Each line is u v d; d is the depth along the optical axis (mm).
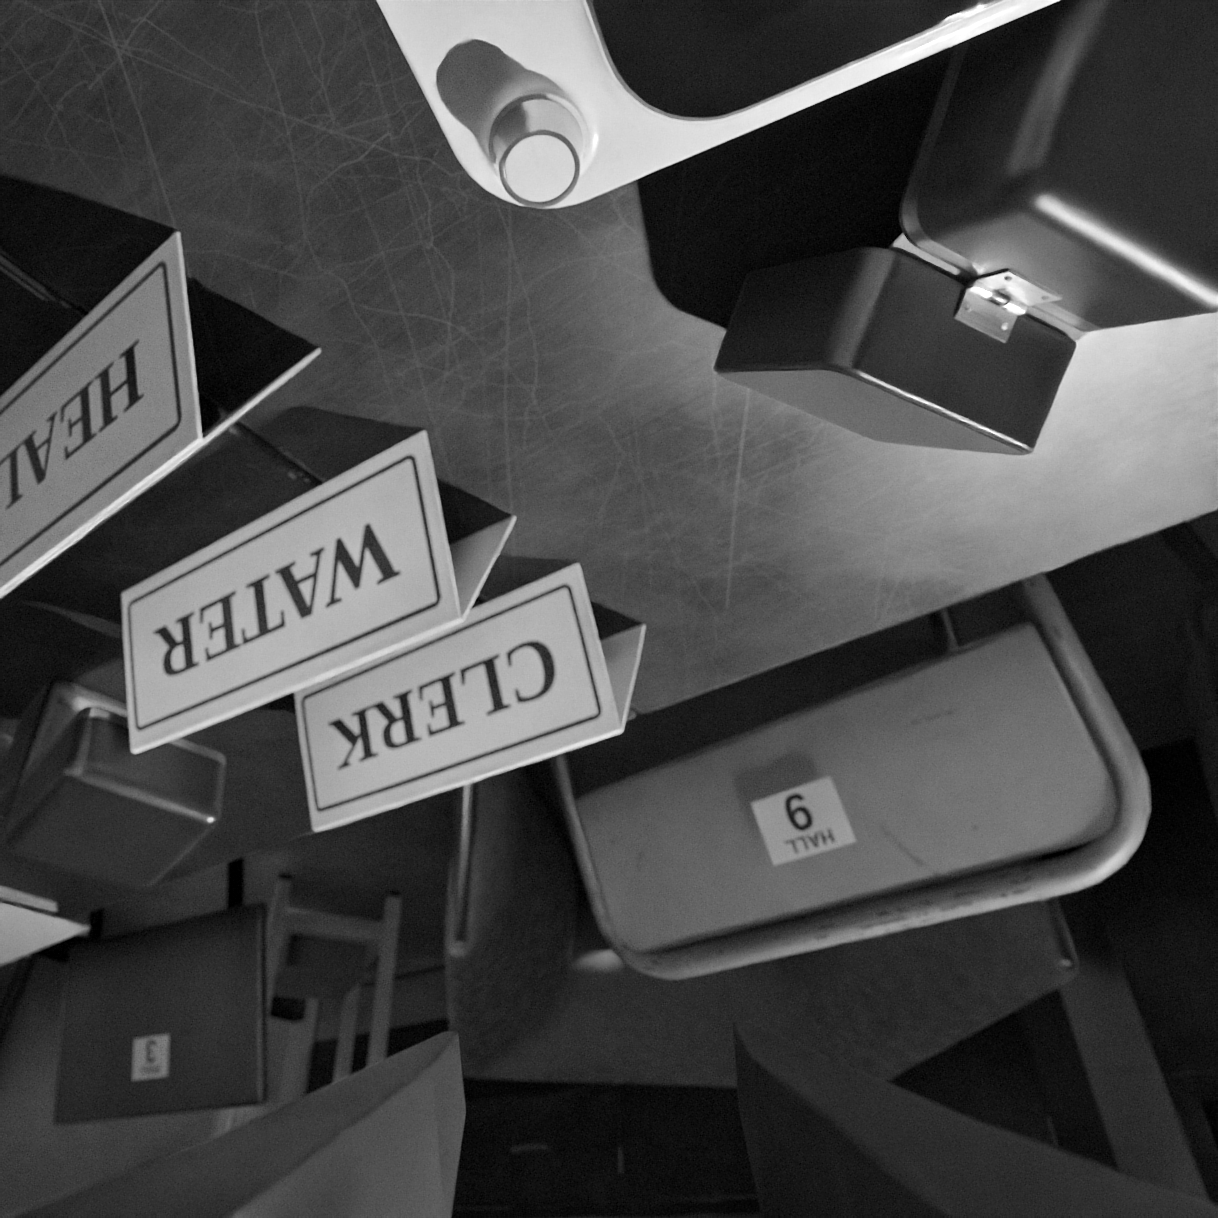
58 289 314
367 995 3679
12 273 309
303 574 378
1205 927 1794
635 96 196
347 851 2644
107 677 509
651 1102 2237
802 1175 76
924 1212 54
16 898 778
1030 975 1029
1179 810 1917
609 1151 2243
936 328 243
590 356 330
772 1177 85
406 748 456
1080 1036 2153
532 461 371
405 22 188
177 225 293
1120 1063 2082
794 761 719
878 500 384
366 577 359
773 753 731
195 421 268
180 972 1258
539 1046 1477
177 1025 1231
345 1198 71
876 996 1264
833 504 387
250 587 395
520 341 325
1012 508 386
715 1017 1459
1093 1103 2034
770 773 731
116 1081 1259
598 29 186
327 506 378
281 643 378
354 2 242
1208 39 204
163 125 268
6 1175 2882
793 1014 1475
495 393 344
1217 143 208
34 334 328
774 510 390
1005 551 407
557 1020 1471
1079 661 600
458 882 1039
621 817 819
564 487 382
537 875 1148
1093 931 2239
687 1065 1475
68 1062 1321
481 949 1017
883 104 259
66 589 446
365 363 334
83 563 430
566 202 218
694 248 295
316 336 326
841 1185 67
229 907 1251
